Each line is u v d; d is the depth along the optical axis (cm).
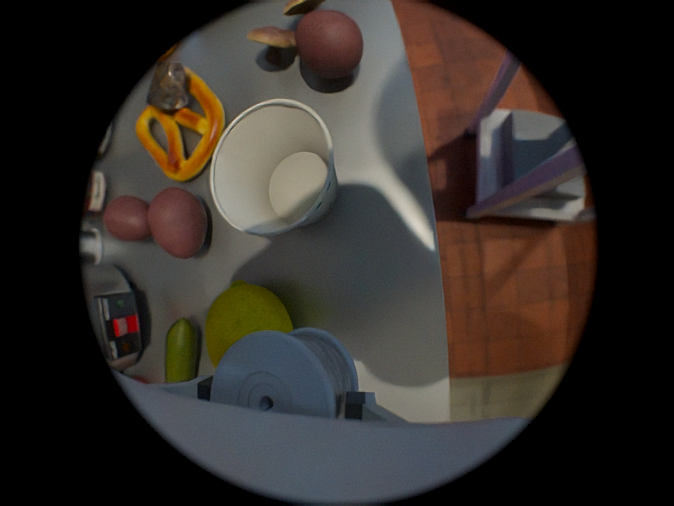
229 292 18.6
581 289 85.5
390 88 20.5
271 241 23.4
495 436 5.1
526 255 92.9
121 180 30.4
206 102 23.6
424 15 103.4
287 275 22.9
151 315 28.1
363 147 21.1
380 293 20.6
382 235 20.6
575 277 86.6
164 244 20.9
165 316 27.4
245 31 25.0
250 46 24.7
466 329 99.1
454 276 100.9
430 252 19.6
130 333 24.5
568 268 87.7
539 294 91.1
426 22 103.3
